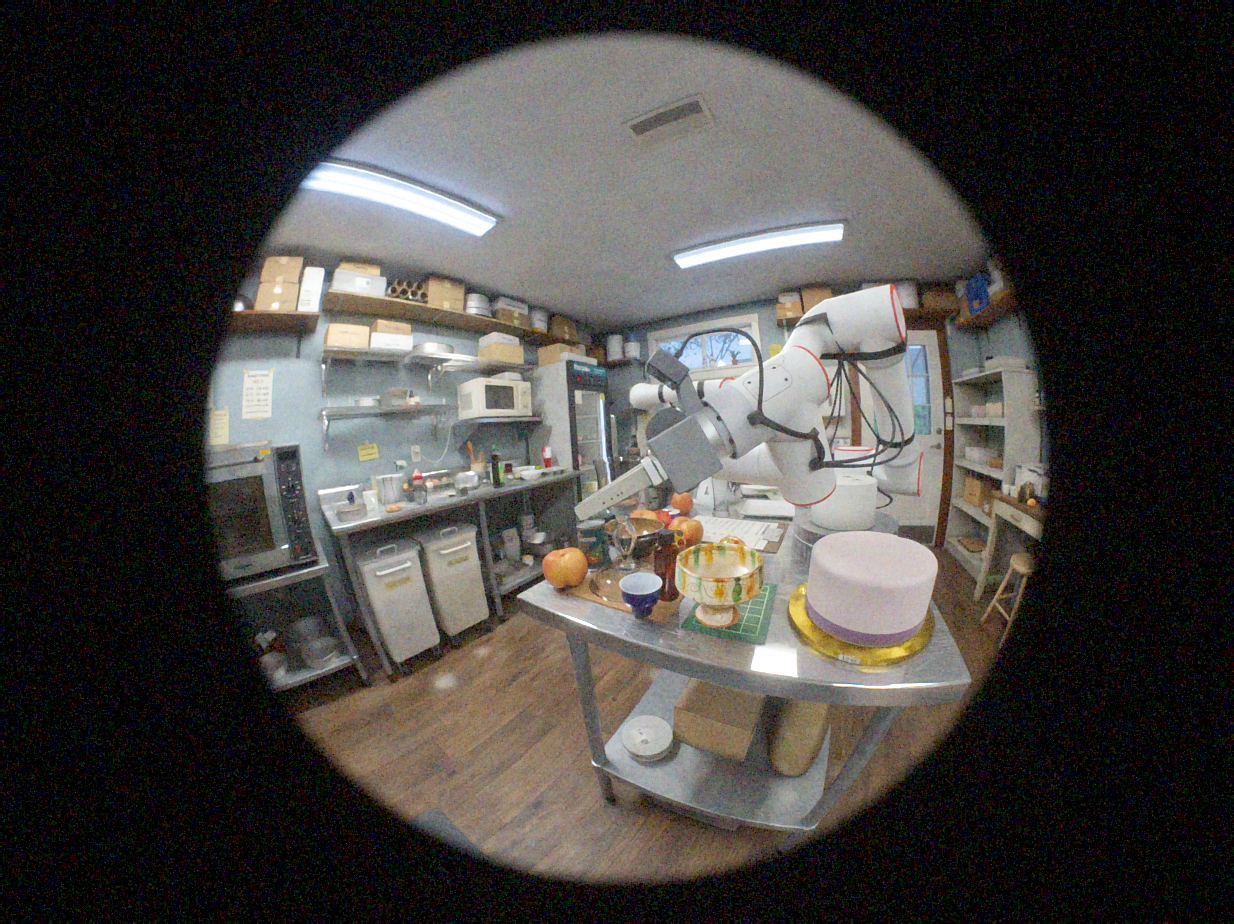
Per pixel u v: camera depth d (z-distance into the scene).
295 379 1.178
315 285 1.028
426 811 0.467
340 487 1.444
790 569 0.569
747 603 0.469
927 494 2.044
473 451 2.391
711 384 1.112
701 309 2.963
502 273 1.933
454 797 0.572
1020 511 0.759
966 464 1.597
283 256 0.787
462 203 1.100
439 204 1.029
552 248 1.711
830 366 2.424
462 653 1.436
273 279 0.779
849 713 0.827
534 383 2.749
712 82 0.550
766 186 1.120
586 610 0.496
